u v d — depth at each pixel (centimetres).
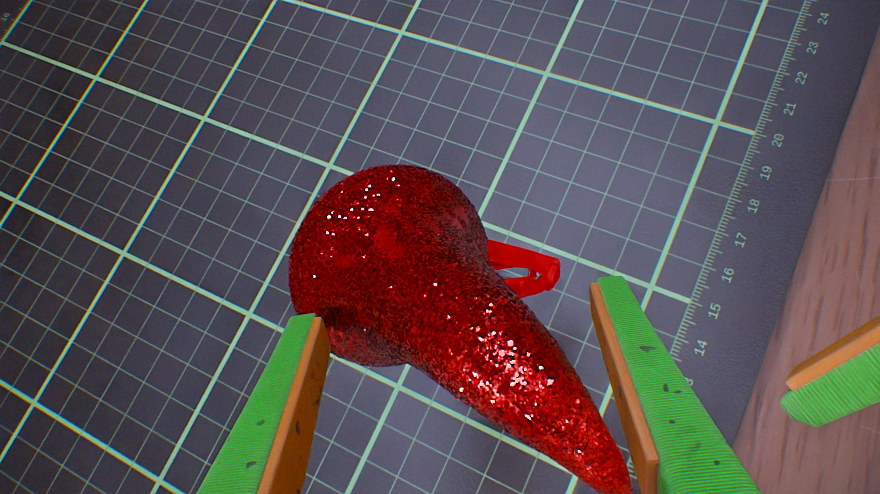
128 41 23.7
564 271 17.7
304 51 21.9
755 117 18.0
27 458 19.1
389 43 21.3
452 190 10.7
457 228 9.7
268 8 22.9
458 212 10.3
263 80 21.9
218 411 18.4
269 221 20.1
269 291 19.3
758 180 17.4
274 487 7.1
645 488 6.8
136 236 20.9
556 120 19.2
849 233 16.7
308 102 21.2
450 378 7.5
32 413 19.6
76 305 20.5
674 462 6.4
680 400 7.0
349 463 17.2
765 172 17.4
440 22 21.2
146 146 22.0
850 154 17.4
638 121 18.6
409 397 17.4
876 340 5.9
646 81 19.0
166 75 22.8
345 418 17.6
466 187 19.1
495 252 12.5
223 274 19.8
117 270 20.6
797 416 6.4
